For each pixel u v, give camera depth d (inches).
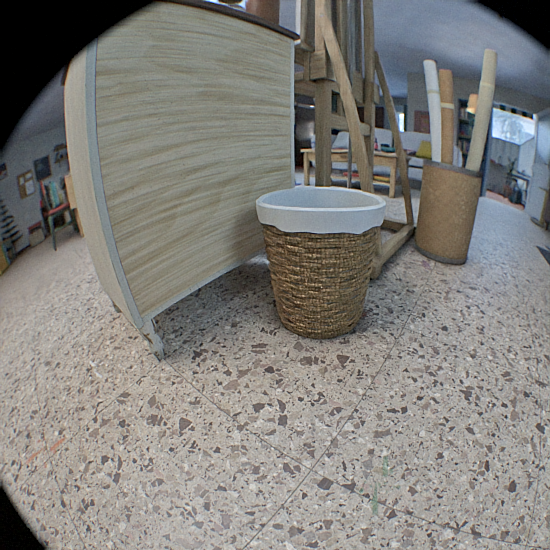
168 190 14.69
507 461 11.72
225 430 15.11
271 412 16.51
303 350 21.39
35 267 50.56
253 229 24.07
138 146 10.89
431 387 17.89
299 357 20.75
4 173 57.77
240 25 9.88
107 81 6.16
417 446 14.04
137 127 10.01
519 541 6.80
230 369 19.52
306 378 19.00
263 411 16.54
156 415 15.32
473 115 112.55
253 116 17.42
